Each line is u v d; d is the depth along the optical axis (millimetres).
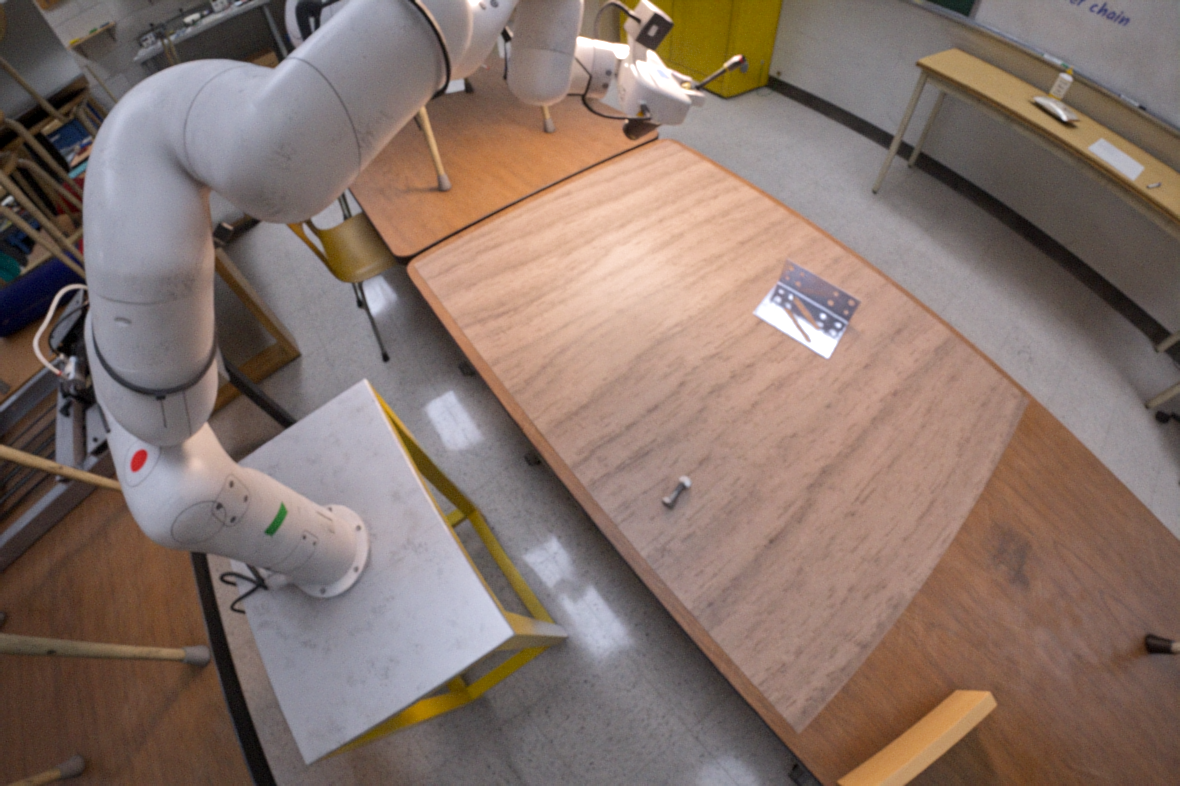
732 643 482
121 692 430
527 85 447
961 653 435
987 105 1386
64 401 640
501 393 692
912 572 502
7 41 705
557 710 1017
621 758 941
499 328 760
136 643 473
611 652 1095
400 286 1870
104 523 578
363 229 1490
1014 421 603
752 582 520
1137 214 1350
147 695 433
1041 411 608
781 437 625
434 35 226
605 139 1082
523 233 890
